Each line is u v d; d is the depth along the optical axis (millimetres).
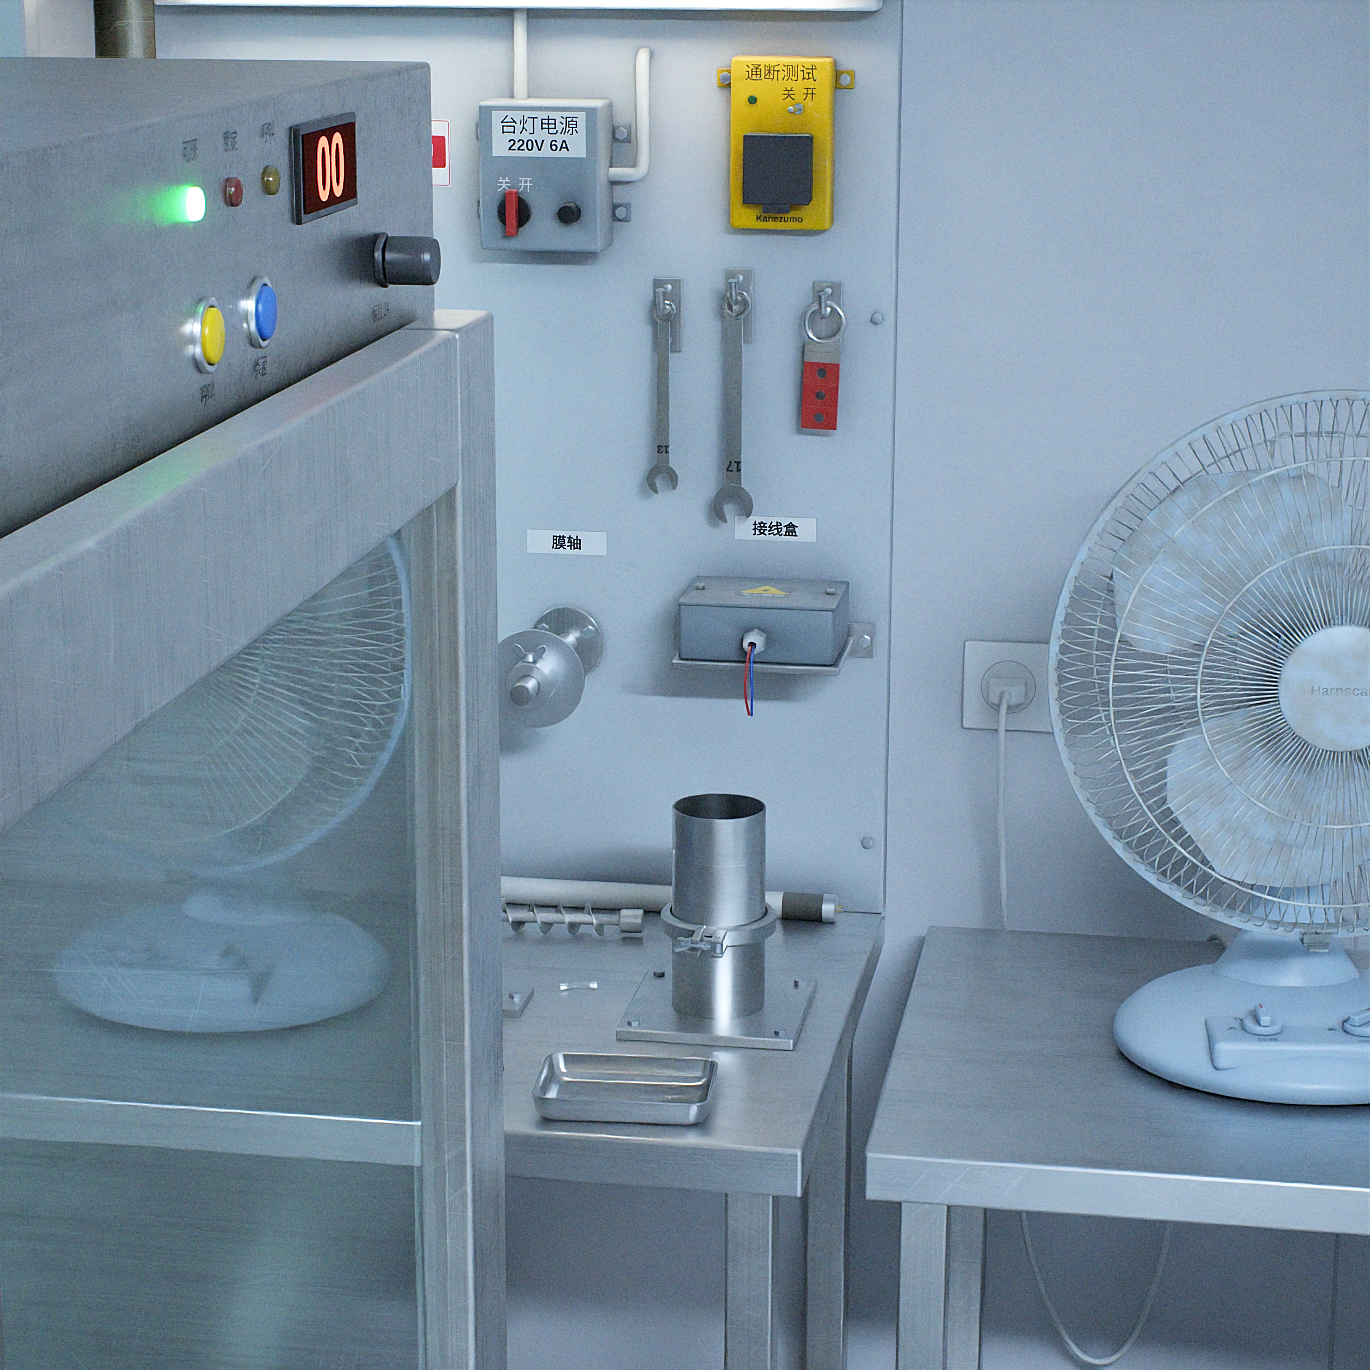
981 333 2775
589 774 2910
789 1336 3050
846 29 2700
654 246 2776
